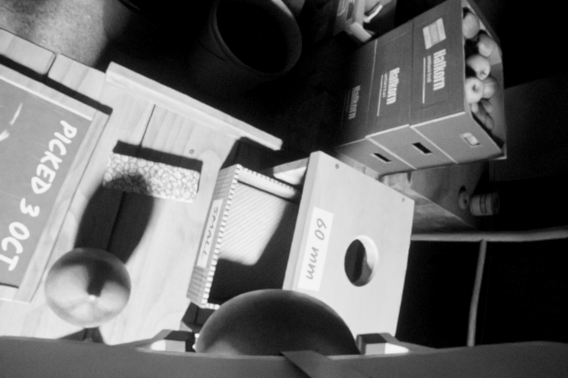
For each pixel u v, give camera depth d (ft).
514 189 5.197
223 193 1.333
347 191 1.246
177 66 4.069
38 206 1.014
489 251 9.563
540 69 9.788
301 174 1.328
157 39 3.369
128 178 1.192
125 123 1.244
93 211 1.145
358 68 3.491
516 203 5.022
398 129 2.792
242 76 3.580
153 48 3.578
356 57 3.581
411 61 2.841
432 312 7.174
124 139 1.237
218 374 0.234
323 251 1.146
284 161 1.698
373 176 3.901
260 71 3.412
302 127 3.711
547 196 5.156
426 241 7.104
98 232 1.149
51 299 0.827
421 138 2.842
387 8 3.891
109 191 1.188
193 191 1.347
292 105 4.130
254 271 1.468
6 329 0.940
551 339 7.550
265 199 1.538
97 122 1.152
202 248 1.327
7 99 0.981
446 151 2.928
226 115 1.393
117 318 1.152
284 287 1.089
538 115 4.841
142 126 1.285
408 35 2.978
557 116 4.595
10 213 0.962
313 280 1.108
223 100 4.435
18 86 1.002
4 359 0.227
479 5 7.767
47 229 1.020
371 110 3.111
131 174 1.201
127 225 1.217
